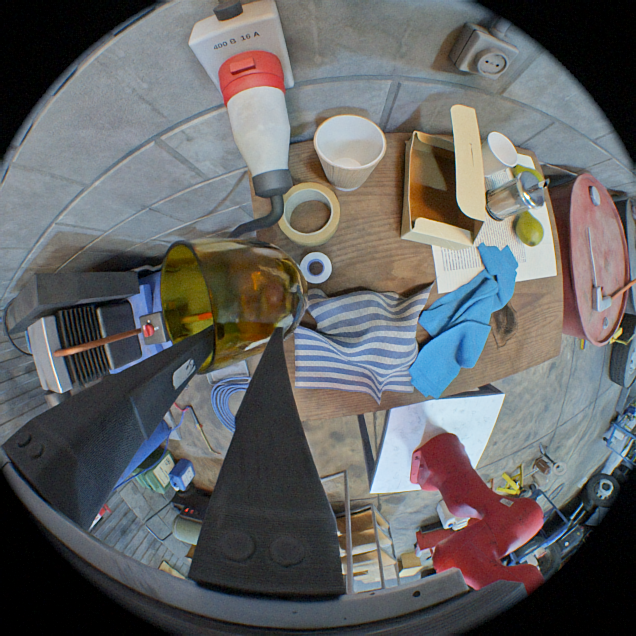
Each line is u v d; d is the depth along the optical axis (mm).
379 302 341
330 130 268
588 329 350
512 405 1272
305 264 375
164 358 66
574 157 249
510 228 346
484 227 352
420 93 225
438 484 416
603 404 1190
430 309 382
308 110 272
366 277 385
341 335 372
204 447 1485
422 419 527
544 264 347
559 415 1256
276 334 109
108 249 590
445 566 194
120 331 590
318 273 390
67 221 302
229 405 1399
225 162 379
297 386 422
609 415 1197
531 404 1261
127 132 187
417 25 92
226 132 286
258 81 126
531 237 298
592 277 328
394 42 128
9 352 464
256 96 135
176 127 233
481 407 513
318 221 376
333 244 381
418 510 1475
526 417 1280
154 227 585
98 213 355
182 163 333
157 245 761
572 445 1298
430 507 1465
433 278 376
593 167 239
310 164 361
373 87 221
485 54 88
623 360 883
